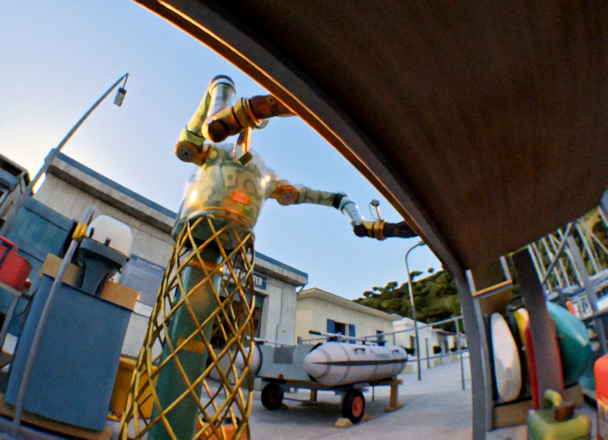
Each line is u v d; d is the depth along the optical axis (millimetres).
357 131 269
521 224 383
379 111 268
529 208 336
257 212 732
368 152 274
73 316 832
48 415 560
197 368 562
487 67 179
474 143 265
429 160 310
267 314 5076
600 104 114
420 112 254
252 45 196
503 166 279
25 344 647
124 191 3953
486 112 223
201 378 397
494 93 199
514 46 145
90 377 753
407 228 603
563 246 685
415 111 255
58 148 2521
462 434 732
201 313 649
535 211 338
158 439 414
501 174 292
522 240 435
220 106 484
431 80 218
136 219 4195
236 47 199
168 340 437
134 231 4077
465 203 367
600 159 171
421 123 266
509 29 134
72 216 3456
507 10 120
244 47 198
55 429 562
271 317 5091
